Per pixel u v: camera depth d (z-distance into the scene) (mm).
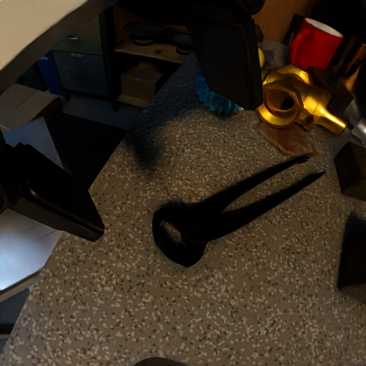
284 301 148
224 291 151
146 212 179
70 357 114
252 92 79
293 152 234
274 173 203
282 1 652
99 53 1148
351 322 139
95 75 1300
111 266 152
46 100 1428
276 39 791
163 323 135
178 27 1385
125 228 169
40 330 120
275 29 757
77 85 1417
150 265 156
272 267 163
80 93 1663
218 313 142
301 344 130
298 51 324
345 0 401
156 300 143
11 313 792
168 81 283
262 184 205
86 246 158
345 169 206
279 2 660
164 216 167
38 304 129
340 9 427
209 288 151
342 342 130
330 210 197
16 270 256
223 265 161
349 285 140
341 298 150
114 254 158
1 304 803
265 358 125
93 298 138
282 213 190
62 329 123
